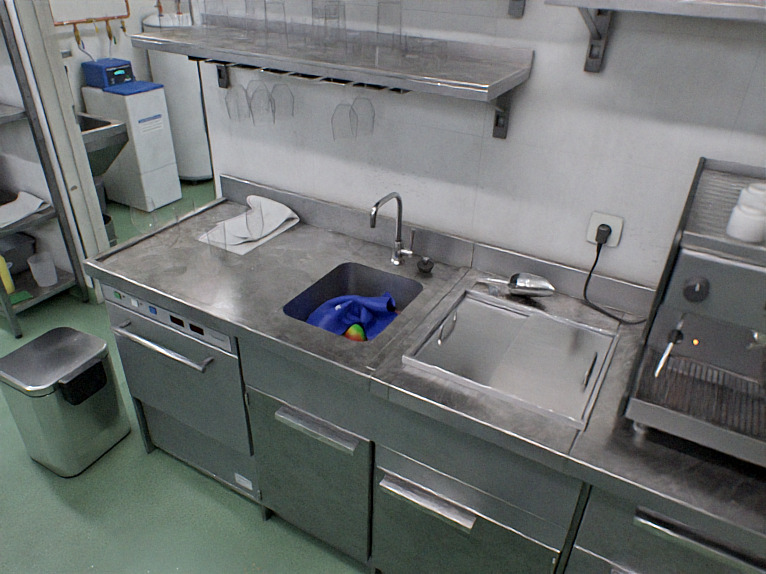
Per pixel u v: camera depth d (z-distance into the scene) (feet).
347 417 4.970
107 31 13.082
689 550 3.776
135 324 6.101
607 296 5.383
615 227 5.103
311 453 5.501
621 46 4.482
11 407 6.919
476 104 5.273
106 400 7.301
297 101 6.264
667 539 3.686
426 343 4.860
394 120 5.772
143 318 5.963
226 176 7.234
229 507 6.899
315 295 5.811
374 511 5.521
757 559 3.505
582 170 5.059
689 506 3.538
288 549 6.450
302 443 5.501
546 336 4.927
